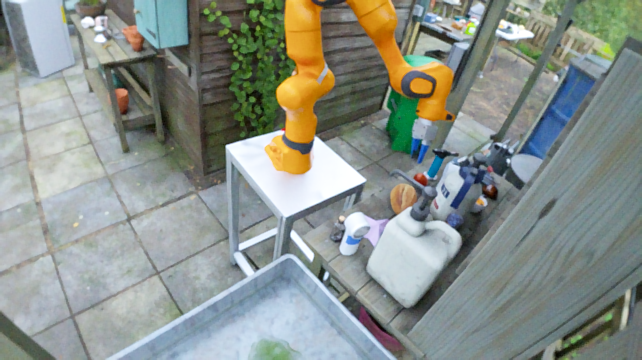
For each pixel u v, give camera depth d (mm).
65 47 3128
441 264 736
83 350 1302
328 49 2456
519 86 5537
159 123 2454
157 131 2501
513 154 2202
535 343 536
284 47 2157
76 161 2214
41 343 1265
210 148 2237
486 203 1221
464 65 1444
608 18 9165
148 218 1970
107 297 1531
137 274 1669
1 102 2583
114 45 2079
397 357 1272
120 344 1371
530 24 7785
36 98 2727
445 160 1509
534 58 7647
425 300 912
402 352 1292
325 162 1324
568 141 398
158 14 1541
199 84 1851
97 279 1589
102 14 2497
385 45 1004
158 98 2327
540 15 7461
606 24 9400
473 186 1055
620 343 225
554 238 455
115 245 1771
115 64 1992
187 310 1579
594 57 2096
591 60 2050
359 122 3367
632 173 348
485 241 705
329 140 3005
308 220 2208
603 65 1974
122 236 1828
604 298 417
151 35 1643
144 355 718
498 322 584
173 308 1570
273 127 2570
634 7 9358
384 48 1013
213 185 2304
